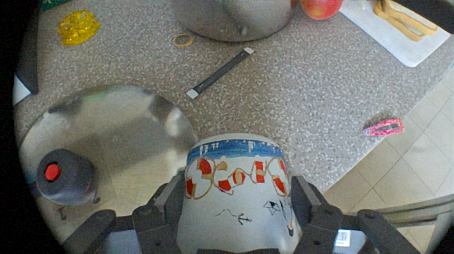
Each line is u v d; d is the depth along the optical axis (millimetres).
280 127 234
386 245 69
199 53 285
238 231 105
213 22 271
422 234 932
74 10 328
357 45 313
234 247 100
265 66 279
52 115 191
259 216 112
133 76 259
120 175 163
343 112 249
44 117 191
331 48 305
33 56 254
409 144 1205
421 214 368
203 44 294
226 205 113
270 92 258
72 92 242
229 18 262
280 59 287
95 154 168
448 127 1284
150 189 163
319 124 238
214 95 251
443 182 1082
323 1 290
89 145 172
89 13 318
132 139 182
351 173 1101
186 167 146
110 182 159
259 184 123
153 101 216
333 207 95
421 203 391
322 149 223
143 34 299
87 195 151
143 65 269
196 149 143
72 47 281
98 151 170
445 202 325
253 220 109
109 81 253
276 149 148
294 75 274
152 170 171
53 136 176
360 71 285
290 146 223
